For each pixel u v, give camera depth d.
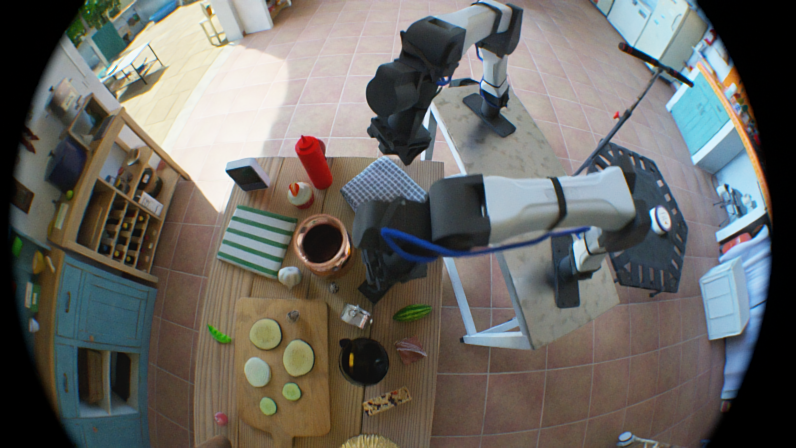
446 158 1.750
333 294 0.615
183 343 1.364
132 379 1.163
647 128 1.893
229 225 0.672
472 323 1.189
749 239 0.913
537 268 0.638
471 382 1.271
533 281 0.627
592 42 2.463
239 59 2.384
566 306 0.588
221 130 1.970
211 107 2.106
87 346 0.788
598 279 0.615
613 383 1.167
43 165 0.632
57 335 0.575
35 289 0.547
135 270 1.299
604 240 0.306
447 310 1.415
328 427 0.490
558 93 2.003
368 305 0.604
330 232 0.667
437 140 1.806
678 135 1.891
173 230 1.654
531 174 0.735
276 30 2.566
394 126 0.437
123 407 1.012
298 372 0.528
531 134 0.789
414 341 0.551
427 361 0.555
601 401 1.137
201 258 1.568
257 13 2.357
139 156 1.370
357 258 0.643
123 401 1.087
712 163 1.574
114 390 1.067
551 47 2.310
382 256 0.427
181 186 1.791
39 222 0.648
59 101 0.556
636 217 0.221
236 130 1.951
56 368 0.496
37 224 0.630
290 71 2.188
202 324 0.591
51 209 0.753
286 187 0.721
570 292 0.600
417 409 0.517
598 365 1.226
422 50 0.327
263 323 0.566
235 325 0.591
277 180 0.737
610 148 1.469
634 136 1.841
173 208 1.723
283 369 0.538
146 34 3.754
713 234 1.440
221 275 0.638
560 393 1.197
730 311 0.884
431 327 0.582
